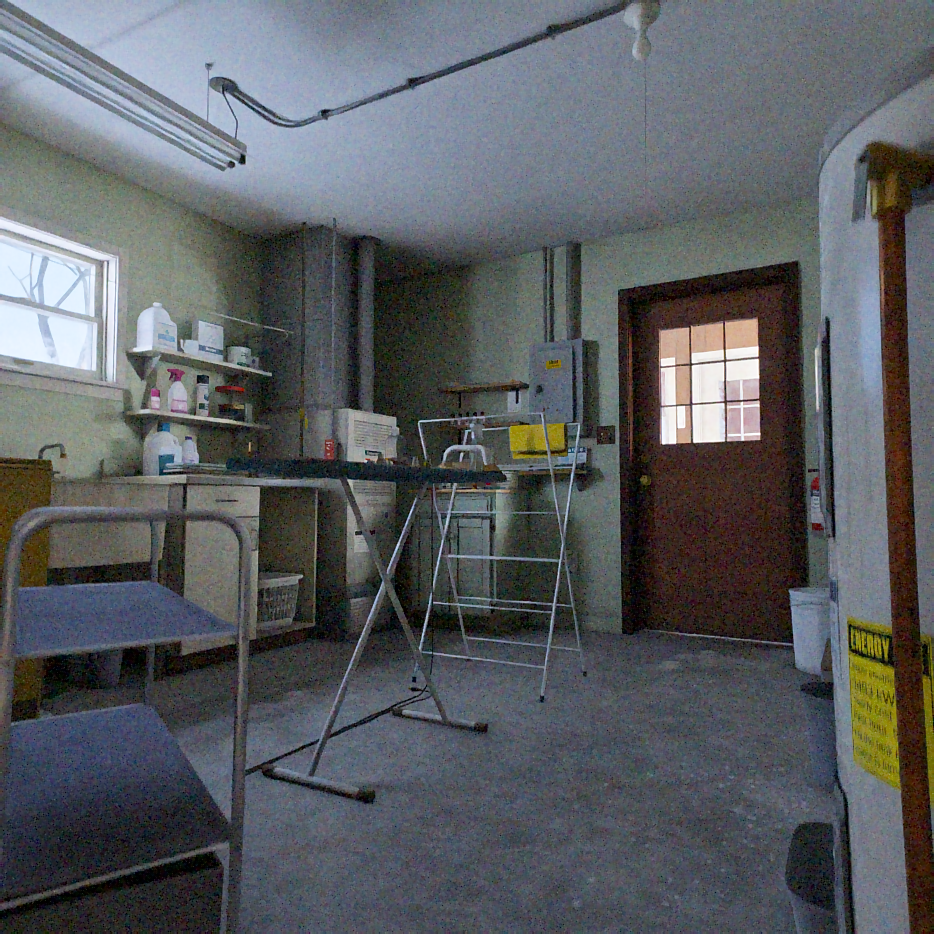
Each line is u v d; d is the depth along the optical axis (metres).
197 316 3.945
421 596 4.269
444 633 4.118
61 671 3.081
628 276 4.235
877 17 2.427
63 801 1.094
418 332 4.984
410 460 4.956
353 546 3.948
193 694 2.810
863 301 0.757
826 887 1.379
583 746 2.201
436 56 2.603
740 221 3.933
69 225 3.332
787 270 3.784
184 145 2.654
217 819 1.013
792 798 1.833
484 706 2.630
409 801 1.794
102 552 2.822
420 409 4.938
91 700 2.740
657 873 1.456
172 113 2.486
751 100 2.890
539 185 3.625
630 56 2.606
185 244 3.893
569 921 1.289
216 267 4.073
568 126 3.071
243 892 1.385
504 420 4.600
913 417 0.692
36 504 2.395
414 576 4.293
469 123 3.046
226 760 2.086
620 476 4.173
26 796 1.115
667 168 3.451
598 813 1.729
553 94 2.837
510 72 2.696
